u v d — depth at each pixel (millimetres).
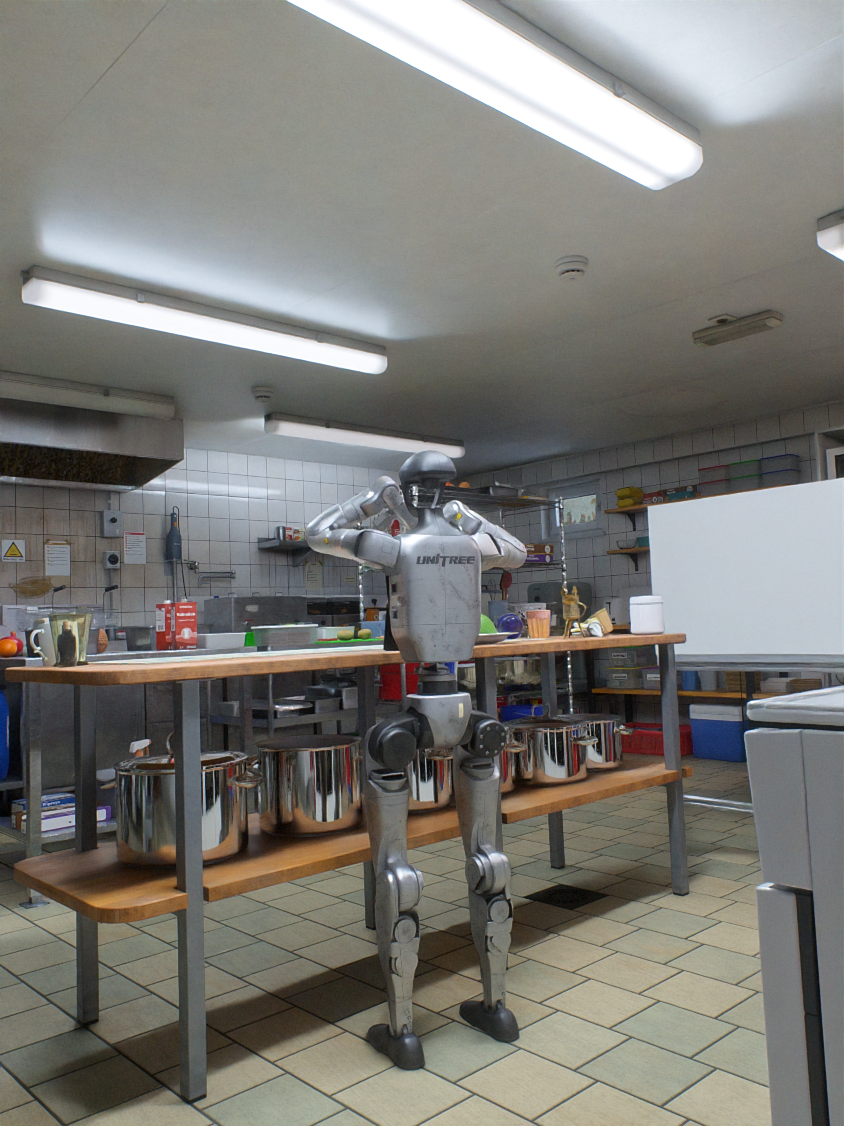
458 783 2136
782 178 2716
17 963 2636
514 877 3306
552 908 2935
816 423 5706
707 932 2661
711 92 2254
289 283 3377
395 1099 1793
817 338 4327
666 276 3457
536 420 5843
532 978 2369
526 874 3339
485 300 3635
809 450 5817
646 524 6698
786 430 5847
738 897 2977
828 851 654
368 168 2556
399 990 1957
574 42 2037
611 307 3776
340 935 2762
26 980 2501
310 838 2248
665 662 3068
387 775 2016
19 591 5452
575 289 3554
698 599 3507
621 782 2844
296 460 6883
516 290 3539
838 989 647
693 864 3389
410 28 1794
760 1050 1937
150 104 2210
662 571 3631
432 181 2645
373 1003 2252
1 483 5405
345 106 2249
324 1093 1831
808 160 2614
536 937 2673
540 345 4255
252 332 3690
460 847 3779
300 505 6876
